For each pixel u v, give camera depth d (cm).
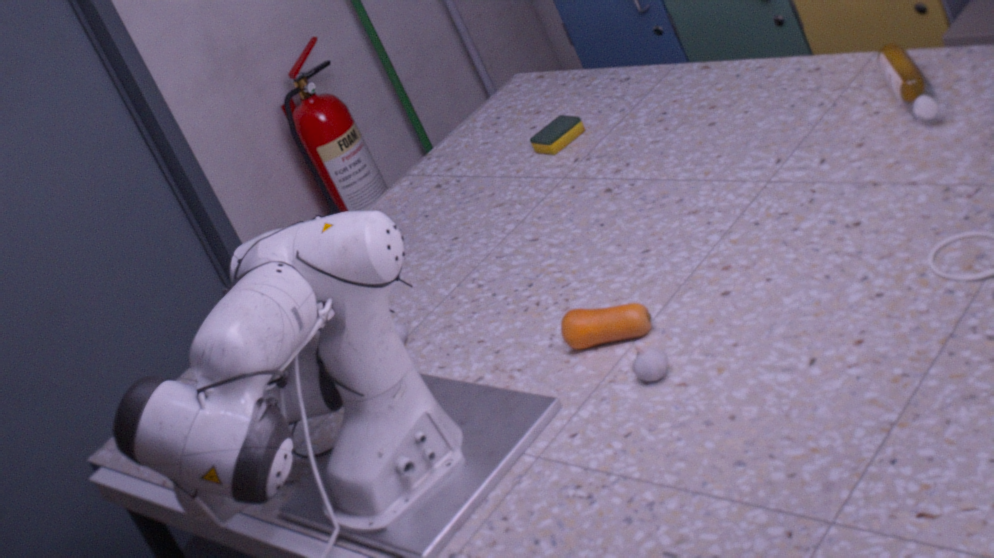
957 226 195.9
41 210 308.9
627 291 218.0
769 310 197.4
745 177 233.8
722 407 182.8
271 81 342.5
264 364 166.7
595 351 207.1
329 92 353.7
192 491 163.8
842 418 171.0
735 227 221.1
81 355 312.0
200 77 329.4
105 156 320.1
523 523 179.4
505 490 187.0
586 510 176.4
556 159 271.8
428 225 270.3
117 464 239.3
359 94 359.9
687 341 199.3
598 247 234.2
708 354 194.4
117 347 317.9
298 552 195.2
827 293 195.1
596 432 189.7
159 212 327.9
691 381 190.6
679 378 192.4
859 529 153.9
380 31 366.3
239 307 169.6
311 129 331.7
